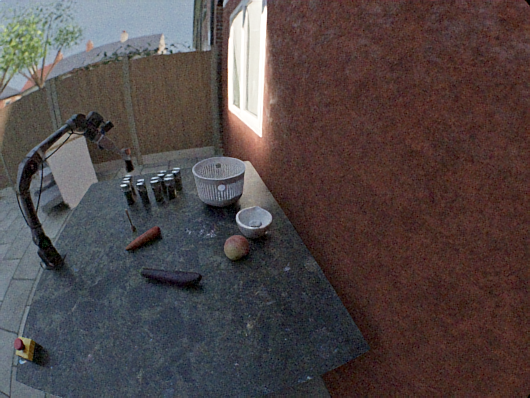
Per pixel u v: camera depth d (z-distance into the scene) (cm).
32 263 121.3
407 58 29.5
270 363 39.4
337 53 49.9
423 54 25.4
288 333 46.3
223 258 67.7
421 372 29.4
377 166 47.0
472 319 20.8
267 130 121.3
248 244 66.7
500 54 10.3
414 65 28.6
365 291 55.4
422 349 31.5
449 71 21.7
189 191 102.4
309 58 64.3
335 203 67.8
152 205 91.2
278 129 105.2
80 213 82.3
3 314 65.1
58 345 30.8
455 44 17.8
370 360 50.2
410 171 37.3
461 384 16.8
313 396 74.7
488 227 20.3
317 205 79.7
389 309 45.0
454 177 26.9
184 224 81.2
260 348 42.8
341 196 64.0
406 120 35.4
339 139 60.1
